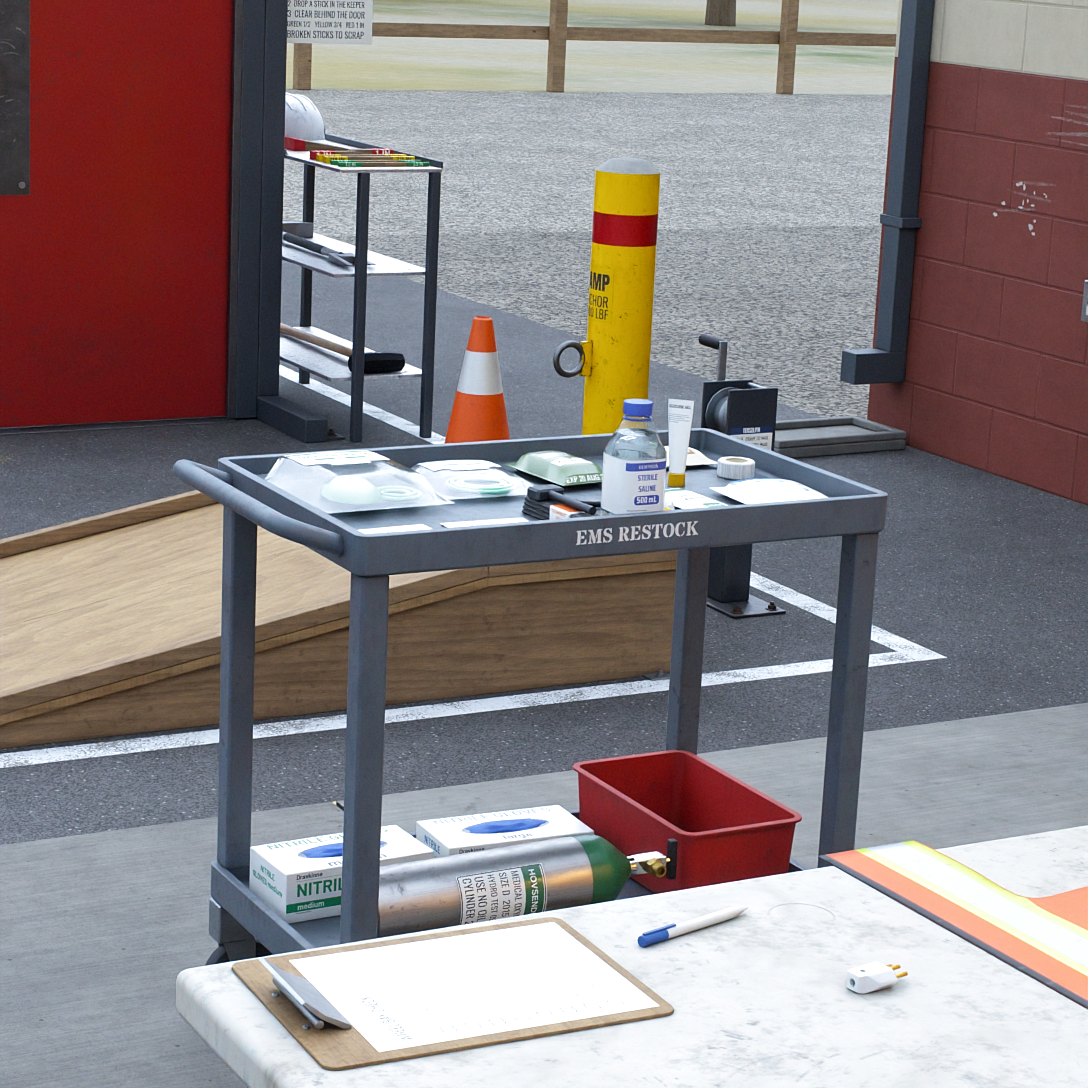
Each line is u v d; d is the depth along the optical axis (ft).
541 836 13.004
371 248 41.310
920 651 20.076
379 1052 6.964
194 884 14.702
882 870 8.484
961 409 27.031
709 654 19.727
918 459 27.209
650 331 22.506
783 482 12.541
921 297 27.485
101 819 15.649
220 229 27.006
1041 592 22.032
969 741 17.936
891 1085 6.941
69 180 26.122
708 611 20.932
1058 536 24.081
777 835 12.883
